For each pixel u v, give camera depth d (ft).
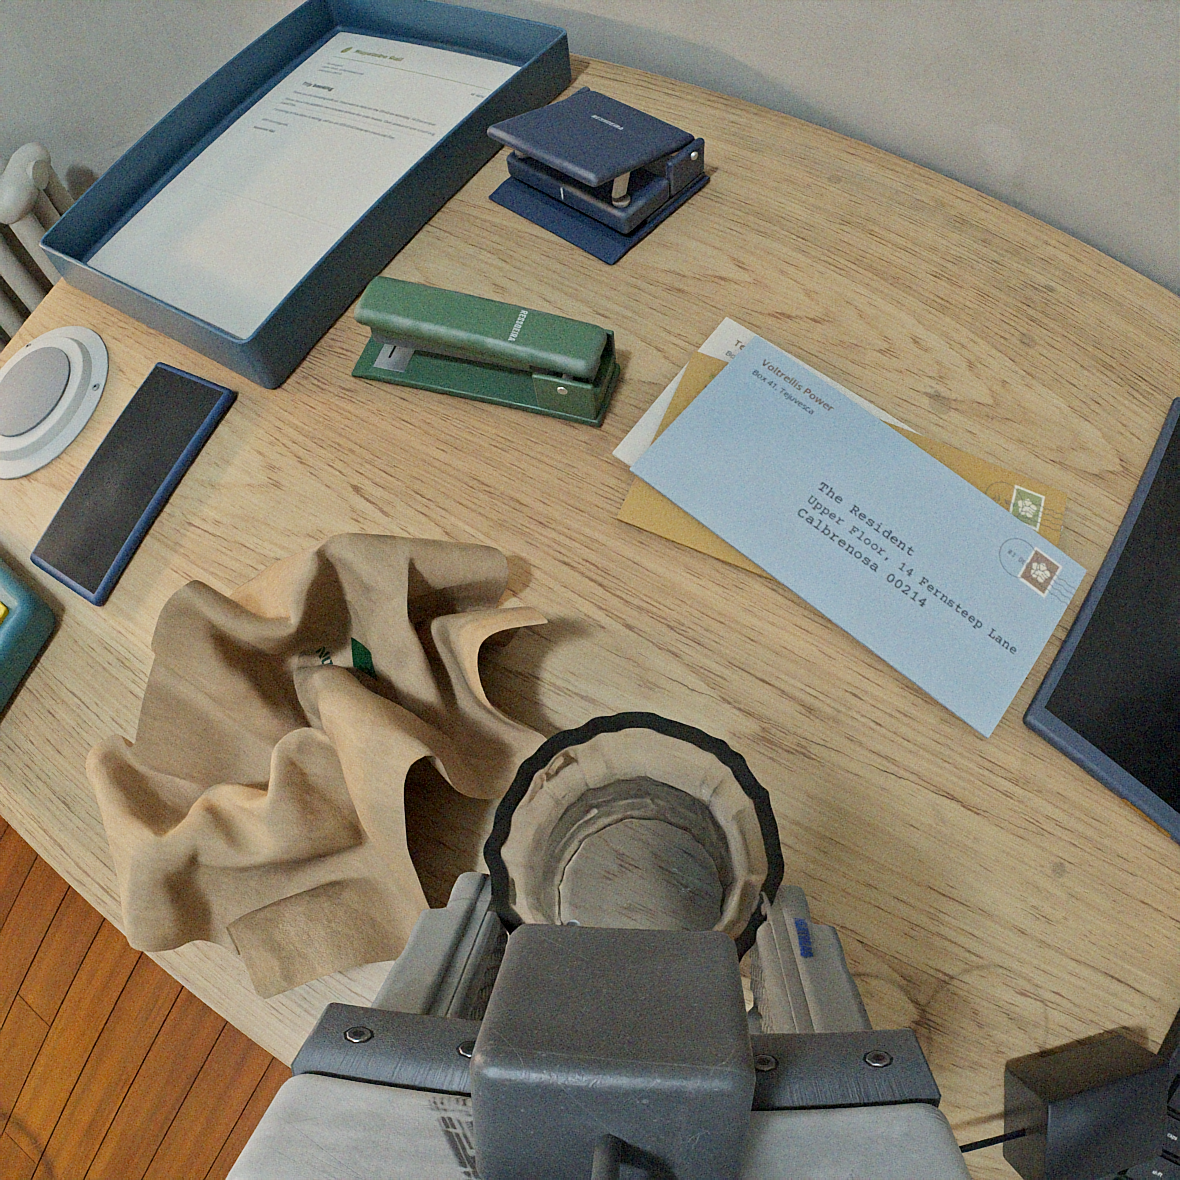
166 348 1.709
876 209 1.722
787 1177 0.306
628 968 0.359
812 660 1.389
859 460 1.480
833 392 1.528
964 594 1.382
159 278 1.732
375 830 1.100
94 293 1.745
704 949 0.375
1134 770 1.254
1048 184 1.673
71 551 1.513
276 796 1.181
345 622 1.359
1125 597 1.357
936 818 1.288
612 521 1.493
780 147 1.802
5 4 2.231
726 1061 0.291
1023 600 1.368
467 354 1.521
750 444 1.497
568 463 1.537
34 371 1.676
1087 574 1.408
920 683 1.336
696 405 1.525
